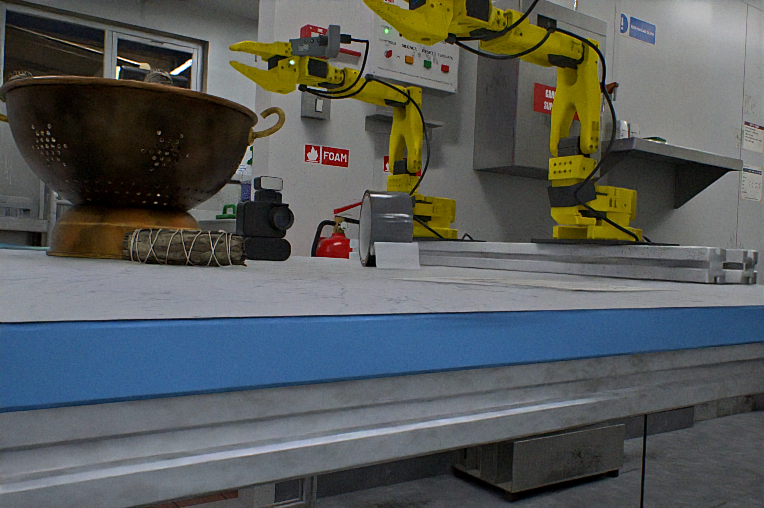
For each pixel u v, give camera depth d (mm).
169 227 685
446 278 505
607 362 292
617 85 2710
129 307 190
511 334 241
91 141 620
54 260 548
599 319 272
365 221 846
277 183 918
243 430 199
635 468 2636
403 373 213
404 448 227
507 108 2358
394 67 2186
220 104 664
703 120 3334
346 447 213
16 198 4435
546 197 2724
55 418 162
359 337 202
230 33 5243
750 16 3644
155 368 166
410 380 227
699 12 3287
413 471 2380
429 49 2263
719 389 350
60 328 153
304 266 708
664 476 2553
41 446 162
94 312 173
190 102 641
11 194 4432
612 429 2479
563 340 259
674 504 2259
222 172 709
